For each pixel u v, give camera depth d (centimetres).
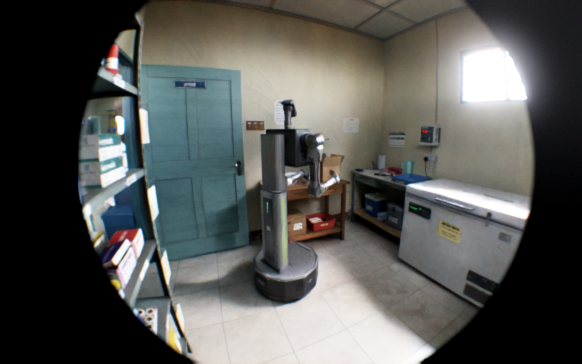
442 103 223.3
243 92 220.6
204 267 193.6
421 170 257.2
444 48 211.2
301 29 237.2
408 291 161.1
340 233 251.8
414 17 222.4
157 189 185.0
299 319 137.8
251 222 246.6
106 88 67.2
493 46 161.3
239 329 126.9
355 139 296.5
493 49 163.3
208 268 192.5
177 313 94.9
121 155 66.0
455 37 196.7
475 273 133.1
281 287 148.9
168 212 192.4
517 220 107.3
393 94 289.3
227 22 201.1
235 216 226.6
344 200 243.1
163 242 192.3
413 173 268.8
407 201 193.9
